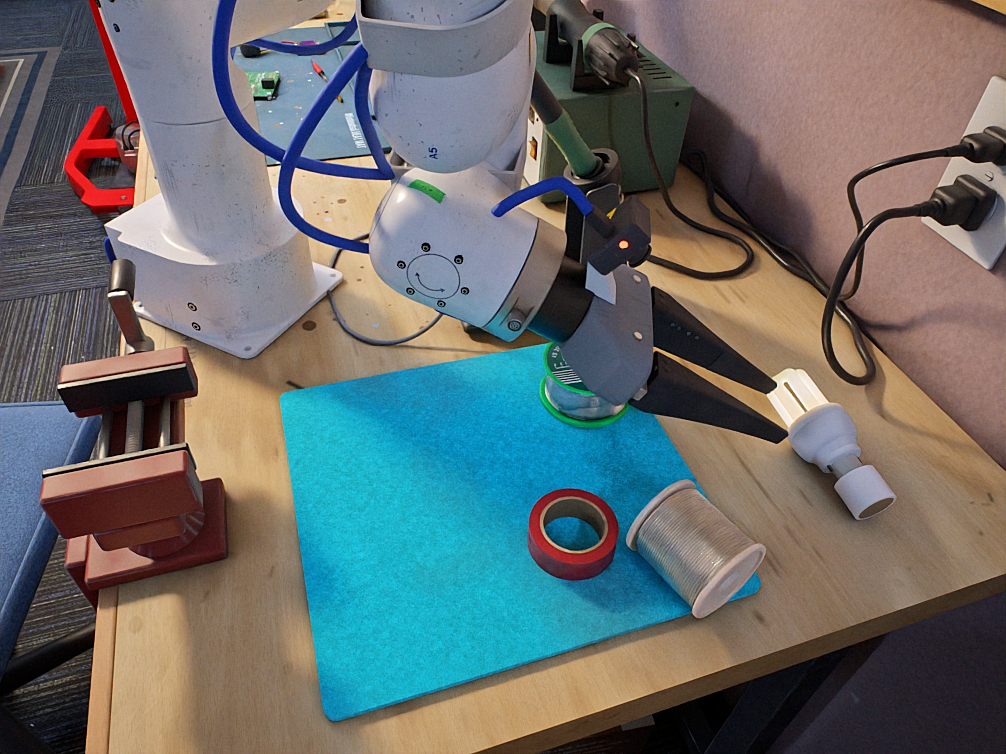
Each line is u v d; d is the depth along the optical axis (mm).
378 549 442
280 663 392
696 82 819
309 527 451
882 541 467
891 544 466
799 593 437
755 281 677
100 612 408
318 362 569
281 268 563
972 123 501
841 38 606
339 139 847
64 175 2235
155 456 369
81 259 1915
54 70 2831
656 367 429
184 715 369
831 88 627
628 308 442
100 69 2856
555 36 728
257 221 551
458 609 415
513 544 449
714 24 768
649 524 413
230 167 510
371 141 387
